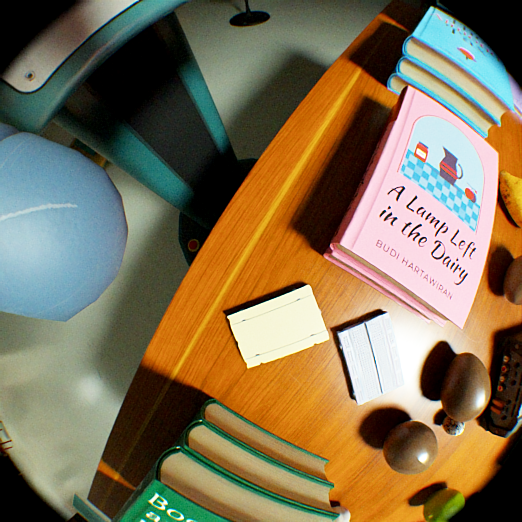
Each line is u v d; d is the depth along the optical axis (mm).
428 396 162
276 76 1071
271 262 201
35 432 1148
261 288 200
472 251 123
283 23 1144
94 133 202
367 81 205
